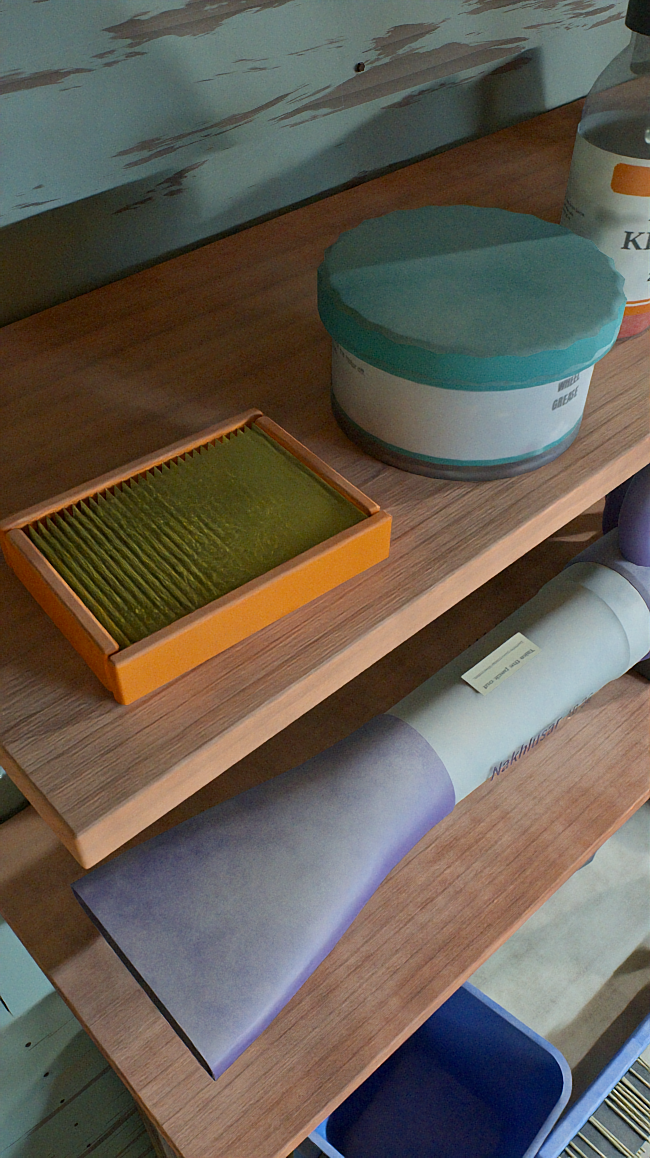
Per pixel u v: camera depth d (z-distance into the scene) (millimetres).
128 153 496
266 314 501
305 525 367
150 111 494
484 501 402
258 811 624
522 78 681
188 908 587
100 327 491
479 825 715
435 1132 862
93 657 326
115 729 322
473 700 669
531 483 410
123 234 527
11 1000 879
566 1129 907
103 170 491
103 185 495
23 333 487
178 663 331
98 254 523
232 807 632
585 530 936
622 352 480
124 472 379
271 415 441
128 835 312
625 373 467
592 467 418
